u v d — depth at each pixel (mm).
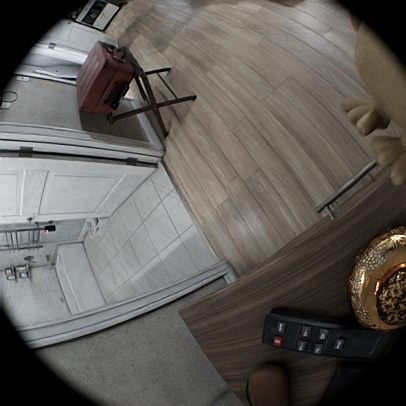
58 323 445
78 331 475
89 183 1357
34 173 928
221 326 286
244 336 263
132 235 1861
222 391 640
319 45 875
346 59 796
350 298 155
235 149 1239
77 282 2242
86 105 973
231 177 1259
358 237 184
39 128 796
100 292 2411
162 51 1651
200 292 987
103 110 1081
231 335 275
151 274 1722
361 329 151
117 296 2146
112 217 2081
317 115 948
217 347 291
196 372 655
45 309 2112
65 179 1163
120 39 2264
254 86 1147
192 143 1427
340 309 189
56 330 423
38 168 917
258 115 1144
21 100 761
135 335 624
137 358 560
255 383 207
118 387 427
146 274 1765
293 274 227
